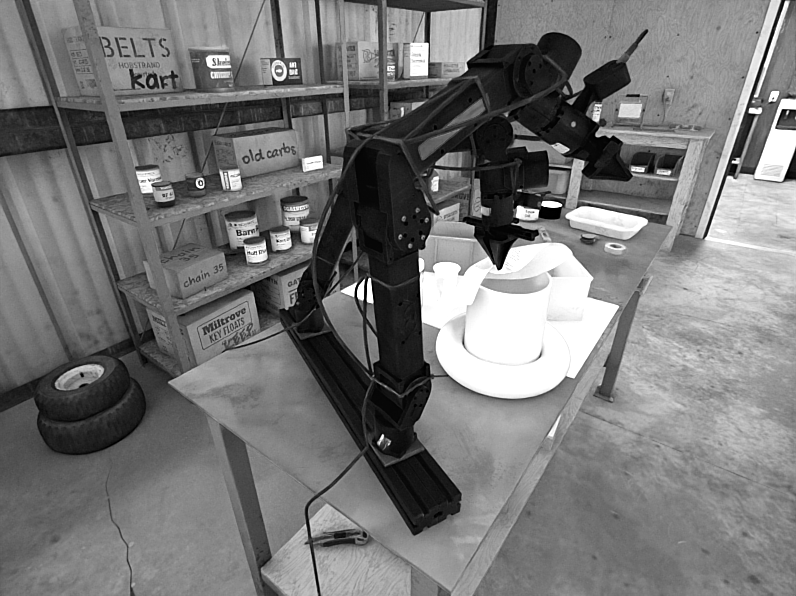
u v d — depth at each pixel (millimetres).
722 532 1485
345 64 2245
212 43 2402
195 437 1900
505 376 825
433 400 854
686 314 2764
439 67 3040
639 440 1853
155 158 2334
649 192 4034
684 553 1424
